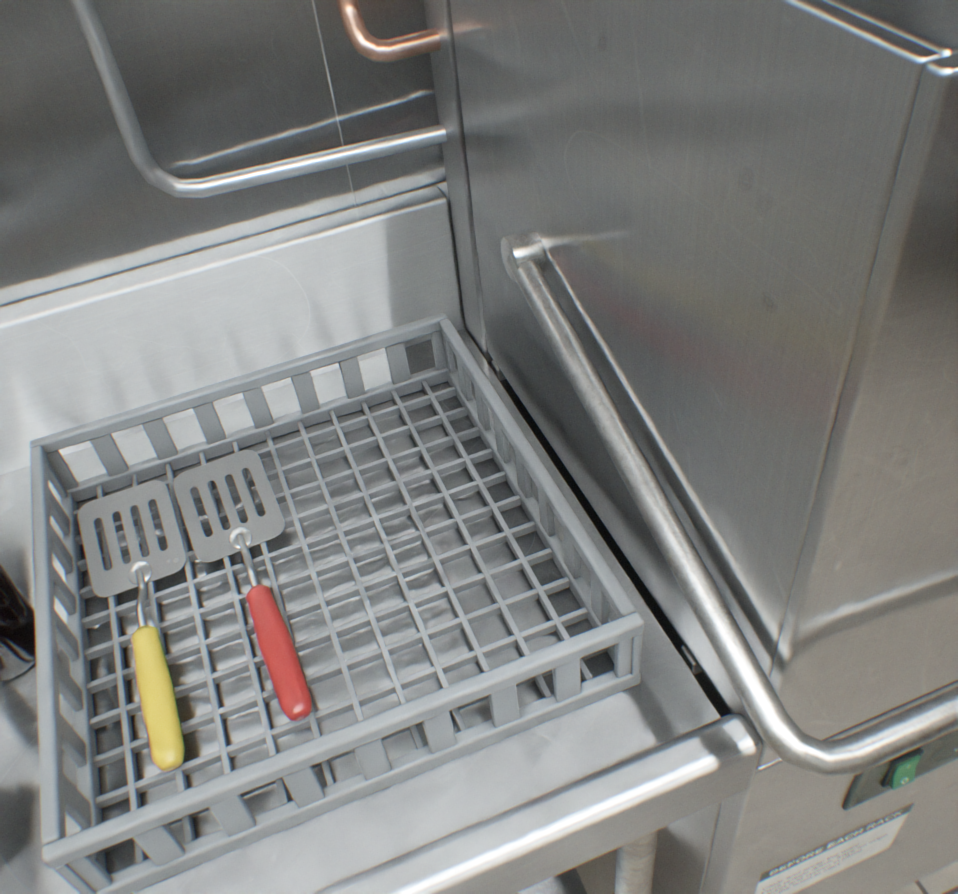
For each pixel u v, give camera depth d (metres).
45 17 0.862
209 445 1.087
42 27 0.867
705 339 0.612
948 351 0.477
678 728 0.790
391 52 0.927
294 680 0.819
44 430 1.103
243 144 1.008
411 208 1.091
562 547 0.919
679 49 0.527
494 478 1.008
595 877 1.531
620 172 0.651
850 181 0.426
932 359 0.476
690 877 1.066
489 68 0.837
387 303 1.164
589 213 0.727
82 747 0.803
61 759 0.733
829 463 0.519
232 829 0.734
